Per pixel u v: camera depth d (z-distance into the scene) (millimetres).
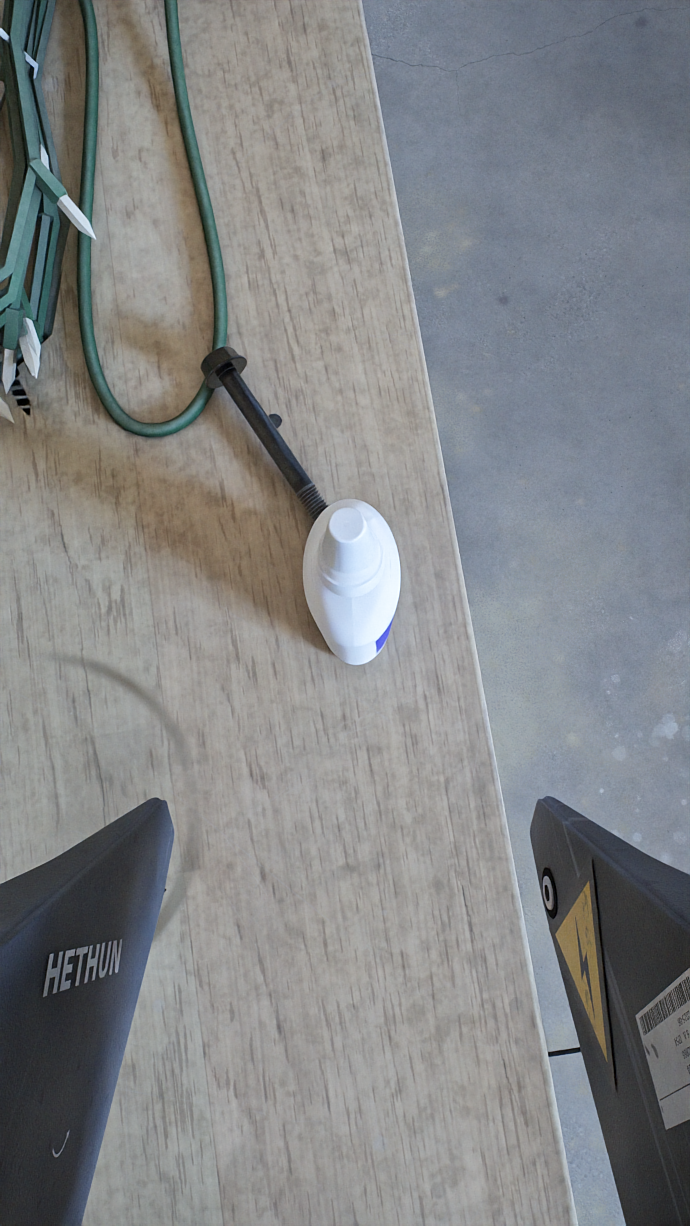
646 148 1249
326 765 272
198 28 315
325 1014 260
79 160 308
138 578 283
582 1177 1033
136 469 289
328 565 179
